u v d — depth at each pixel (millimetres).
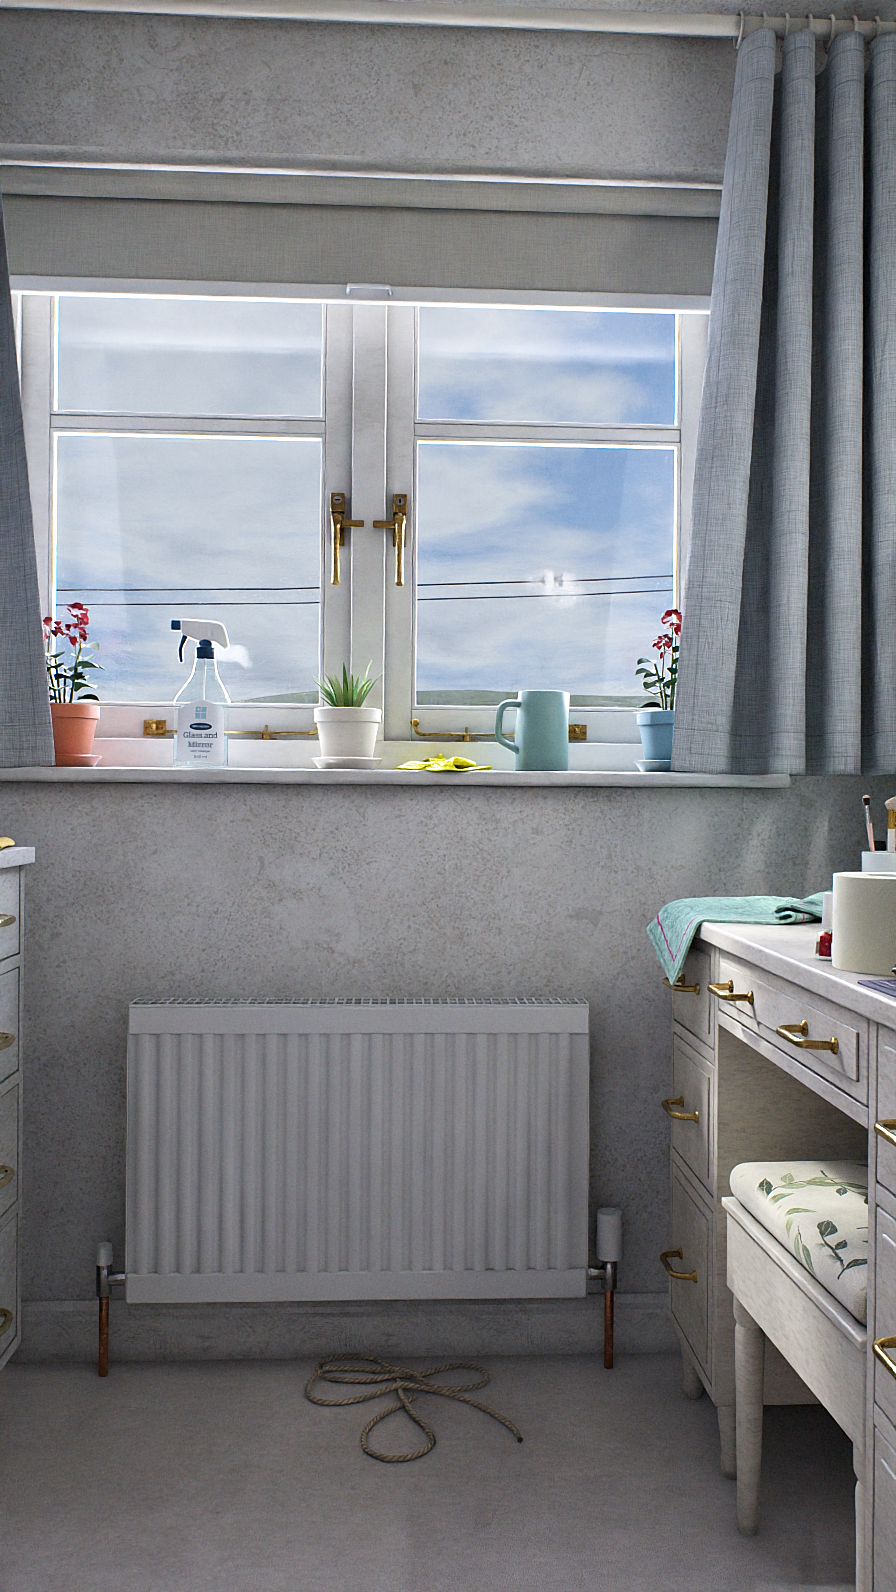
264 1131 1880
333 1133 1883
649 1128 2011
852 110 1821
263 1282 1877
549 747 1978
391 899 1988
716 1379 1607
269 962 1978
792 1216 1334
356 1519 1530
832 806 2026
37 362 2122
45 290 2013
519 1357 1976
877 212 1834
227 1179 1875
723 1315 1607
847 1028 1140
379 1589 1396
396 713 2156
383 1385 1878
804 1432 1749
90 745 1978
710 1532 1509
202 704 1970
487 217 2062
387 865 1988
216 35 1971
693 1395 1838
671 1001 1876
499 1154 1896
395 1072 1888
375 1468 1647
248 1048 1876
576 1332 1990
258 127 1975
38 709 1846
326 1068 1887
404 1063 1892
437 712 2159
